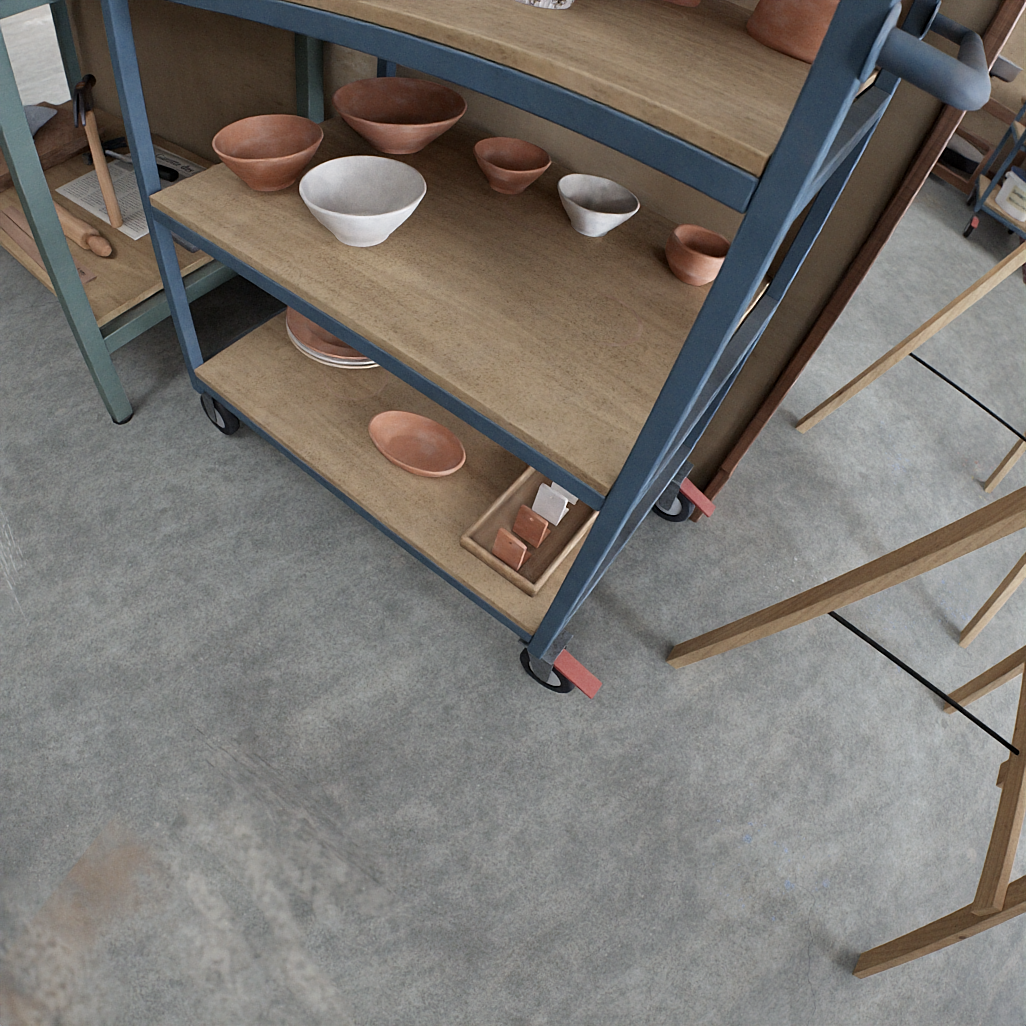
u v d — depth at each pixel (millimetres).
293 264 678
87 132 977
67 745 825
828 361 1622
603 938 795
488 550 895
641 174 862
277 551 1070
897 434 1503
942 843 914
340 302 650
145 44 1301
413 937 767
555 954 776
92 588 973
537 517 859
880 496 1363
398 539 916
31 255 1090
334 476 934
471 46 354
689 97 331
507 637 1046
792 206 307
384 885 802
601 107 335
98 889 721
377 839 837
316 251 696
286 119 767
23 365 1217
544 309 689
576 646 1054
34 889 698
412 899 797
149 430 1170
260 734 895
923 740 1027
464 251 732
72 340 1276
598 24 406
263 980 700
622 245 793
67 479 1079
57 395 1185
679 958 786
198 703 903
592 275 741
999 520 517
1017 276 2367
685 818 910
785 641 1112
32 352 1241
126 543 1030
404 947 757
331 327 667
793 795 947
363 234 671
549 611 775
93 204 1215
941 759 1008
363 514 937
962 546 561
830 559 1235
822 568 1219
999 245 2540
